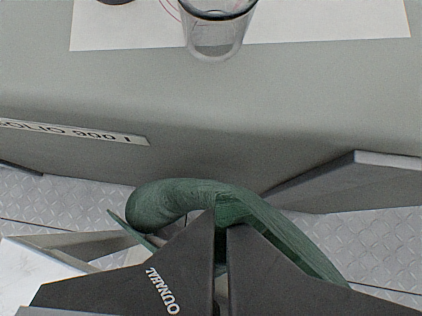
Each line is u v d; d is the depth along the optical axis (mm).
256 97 301
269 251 91
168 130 340
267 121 296
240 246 94
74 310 72
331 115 287
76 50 340
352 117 285
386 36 300
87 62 334
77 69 334
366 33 303
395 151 288
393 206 591
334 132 288
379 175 324
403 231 969
